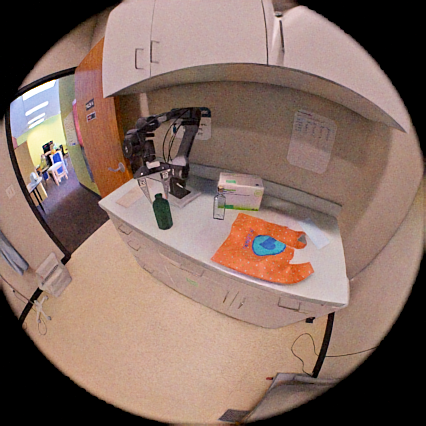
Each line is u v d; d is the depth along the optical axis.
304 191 0.664
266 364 0.587
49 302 0.691
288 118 0.517
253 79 0.427
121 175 1.049
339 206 0.572
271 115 0.548
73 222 1.789
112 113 0.710
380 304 0.247
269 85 0.463
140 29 0.215
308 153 0.556
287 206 0.694
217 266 0.455
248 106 0.571
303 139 0.533
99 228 1.737
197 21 0.177
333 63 0.125
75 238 1.542
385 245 0.443
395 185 0.290
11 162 0.348
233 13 0.129
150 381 0.446
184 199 0.709
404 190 0.238
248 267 0.416
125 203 0.698
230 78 0.463
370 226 0.500
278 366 0.541
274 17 0.100
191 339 0.828
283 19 0.094
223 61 0.262
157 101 0.748
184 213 0.657
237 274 0.430
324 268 0.402
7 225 0.371
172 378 0.511
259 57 0.218
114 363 0.499
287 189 0.695
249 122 0.618
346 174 0.491
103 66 0.374
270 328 0.789
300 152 0.575
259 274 0.396
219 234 0.562
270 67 0.238
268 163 0.694
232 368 0.603
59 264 0.932
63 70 0.433
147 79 0.389
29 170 1.667
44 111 2.661
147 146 0.436
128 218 0.626
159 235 0.555
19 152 1.153
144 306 1.028
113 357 0.549
